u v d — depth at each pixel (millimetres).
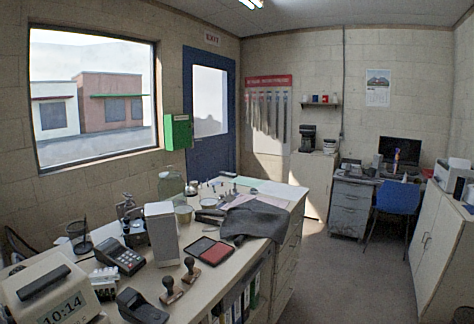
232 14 2199
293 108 2884
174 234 591
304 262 1891
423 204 1588
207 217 881
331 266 1802
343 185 2059
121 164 1742
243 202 1071
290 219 1020
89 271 539
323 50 2501
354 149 2572
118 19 1466
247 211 896
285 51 2758
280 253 963
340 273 1698
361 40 2230
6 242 940
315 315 1295
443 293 937
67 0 1074
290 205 1051
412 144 2021
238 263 640
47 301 254
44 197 1186
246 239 772
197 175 2664
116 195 1723
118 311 422
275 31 2758
